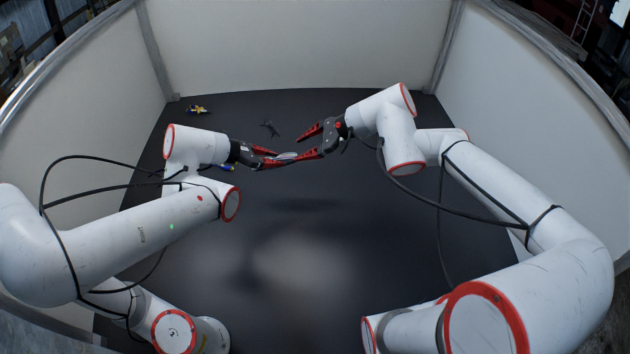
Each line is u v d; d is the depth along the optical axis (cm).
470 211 91.0
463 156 41.5
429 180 99.6
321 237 83.8
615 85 403.0
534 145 69.9
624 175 33.0
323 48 117.9
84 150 65.7
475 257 79.4
